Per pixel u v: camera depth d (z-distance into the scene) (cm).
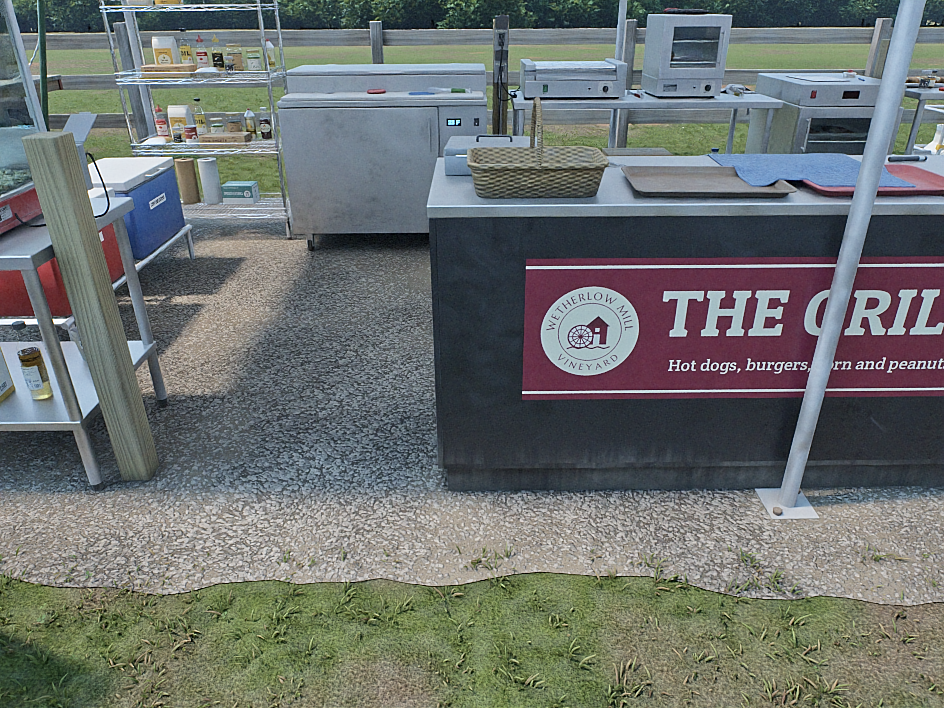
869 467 207.9
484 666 155.1
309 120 374.4
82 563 184.0
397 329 316.1
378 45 627.2
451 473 207.9
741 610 168.9
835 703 146.0
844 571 179.7
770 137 413.3
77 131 184.3
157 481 215.9
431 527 196.2
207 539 192.2
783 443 201.4
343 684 151.1
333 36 632.6
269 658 157.3
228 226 466.2
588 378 190.9
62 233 179.3
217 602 172.2
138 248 341.7
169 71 398.6
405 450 230.3
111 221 213.3
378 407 255.0
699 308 181.4
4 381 211.5
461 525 196.9
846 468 208.0
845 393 193.6
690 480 209.7
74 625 165.8
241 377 276.2
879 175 157.8
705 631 163.3
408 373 278.3
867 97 375.1
